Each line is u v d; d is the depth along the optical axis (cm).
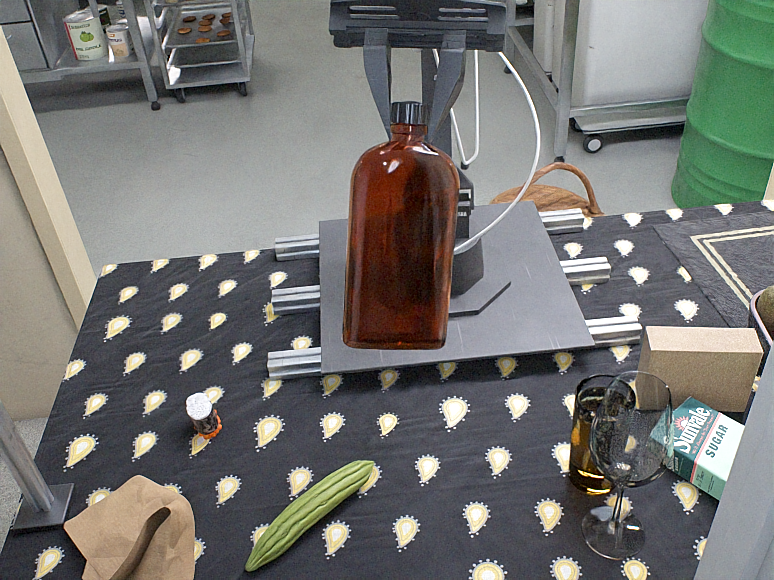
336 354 108.5
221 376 111.7
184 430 104.0
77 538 89.7
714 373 96.5
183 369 113.4
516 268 121.2
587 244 131.1
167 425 104.9
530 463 96.0
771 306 102.8
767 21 212.4
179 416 106.1
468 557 86.4
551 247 125.0
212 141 331.3
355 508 92.5
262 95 365.1
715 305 116.2
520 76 363.0
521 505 91.3
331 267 124.6
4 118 156.0
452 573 85.0
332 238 131.0
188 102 364.3
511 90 351.7
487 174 294.9
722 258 125.0
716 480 88.4
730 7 221.1
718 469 88.5
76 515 94.3
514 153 306.2
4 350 194.0
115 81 390.0
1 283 181.5
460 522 90.0
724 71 230.3
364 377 109.7
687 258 125.6
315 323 119.6
